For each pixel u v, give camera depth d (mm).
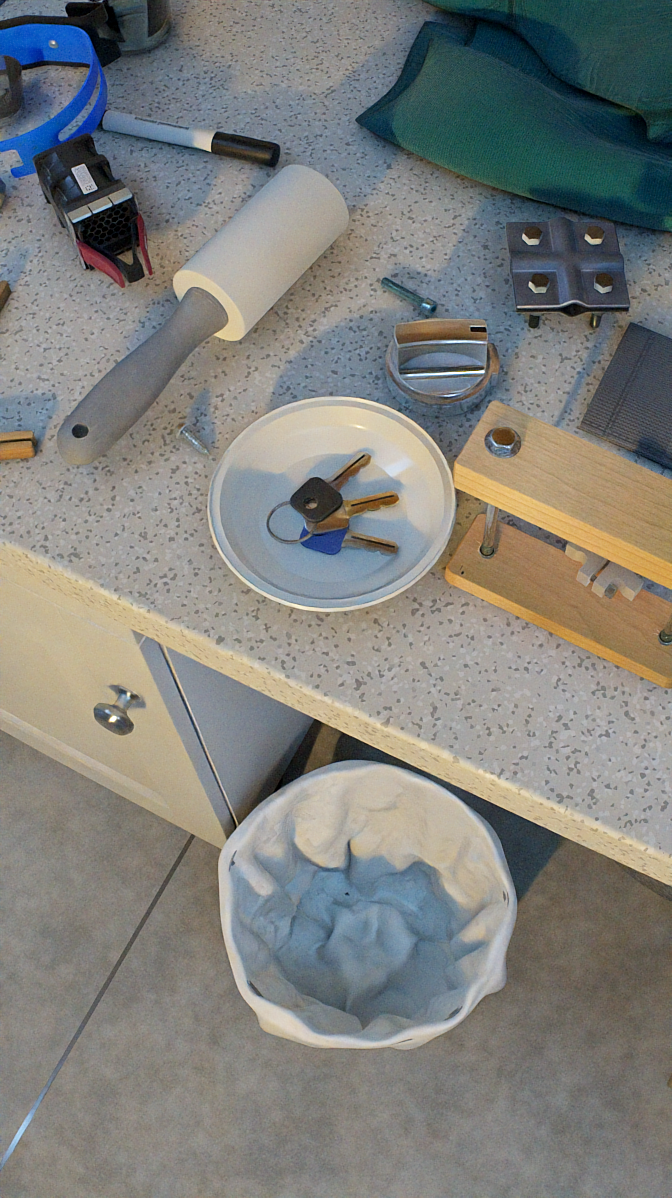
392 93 770
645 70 697
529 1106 1310
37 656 980
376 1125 1310
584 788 559
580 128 701
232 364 677
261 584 590
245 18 821
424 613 603
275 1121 1317
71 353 687
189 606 611
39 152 736
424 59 737
